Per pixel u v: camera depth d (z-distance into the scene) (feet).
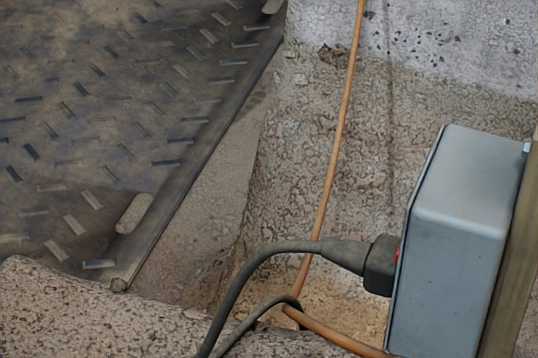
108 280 6.774
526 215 1.766
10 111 7.940
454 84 5.143
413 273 1.869
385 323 5.615
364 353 2.587
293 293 3.454
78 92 8.107
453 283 1.848
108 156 7.606
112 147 7.675
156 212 7.218
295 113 5.519
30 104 8.003
